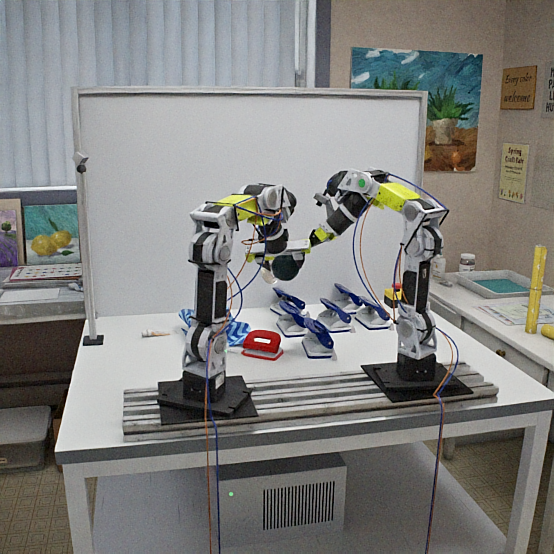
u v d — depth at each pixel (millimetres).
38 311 2090
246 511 1604
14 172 2640
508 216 2966
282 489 1609
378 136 2042
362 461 2046
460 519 1730
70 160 2664
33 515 2091
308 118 1977
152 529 1692
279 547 1623
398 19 2758
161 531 1684
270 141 1971
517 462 2435
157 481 1926
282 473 1599
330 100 1976
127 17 2574
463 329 2305
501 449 2538
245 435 1264
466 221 3102
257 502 1604
